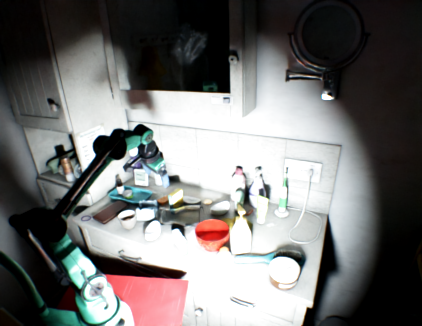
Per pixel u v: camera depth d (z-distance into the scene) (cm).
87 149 117.1
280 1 85.3
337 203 106.1
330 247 116.0
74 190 47.8
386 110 84.3
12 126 125.2
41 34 91.9
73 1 97.4
